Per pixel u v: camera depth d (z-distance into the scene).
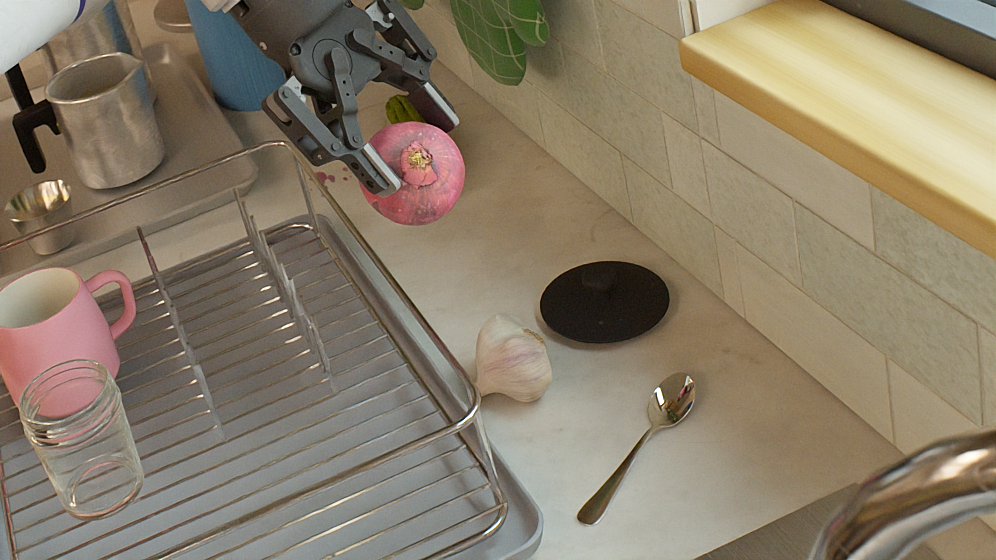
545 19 1.016
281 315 1.106
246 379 1.042
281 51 0.879
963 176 0.675
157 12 1.773
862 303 0.796
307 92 0.887
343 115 0.871
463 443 0.889
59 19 0.915
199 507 0.929
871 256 0.768
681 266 1.033
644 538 0.810
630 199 1.079
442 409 0.923
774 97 0.791
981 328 0.693
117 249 1.278
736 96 0.832
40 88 1.621
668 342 0.960
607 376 0.945
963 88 0.745
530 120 1.240
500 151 1.255
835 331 0.838
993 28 0.747
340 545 0.863
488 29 1.094
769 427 0.863
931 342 0.741
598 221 1.114
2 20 0.863
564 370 0.962
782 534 0.784
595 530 0.825
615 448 0.881
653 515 0.823
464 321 1.042
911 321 0.753
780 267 0.877
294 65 0.876
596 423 0.906
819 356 0.870
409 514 0.872
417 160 0.878
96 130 1.353
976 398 0.719
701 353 0.940
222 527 0.756
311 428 0.971
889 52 0.799
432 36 1.444
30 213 1.324
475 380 0.977
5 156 1.526
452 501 0.845
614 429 0.897
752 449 0.850
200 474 0.930
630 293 0.999
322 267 1.153
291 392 0.982
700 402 0.898
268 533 0.862
